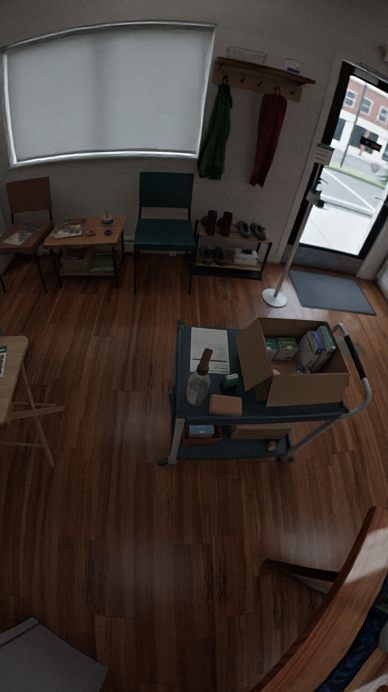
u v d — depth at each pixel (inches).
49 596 31.86
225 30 36.02
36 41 31.80
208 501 48.85
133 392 62.42
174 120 62.14
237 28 35.19
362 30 26.40
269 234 92.53
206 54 44.46
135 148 68.84
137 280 87.12
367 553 19.48
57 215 82.16
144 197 73.85
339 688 8.02
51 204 73.04
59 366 64.26
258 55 42.08
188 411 33.23
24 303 76.40
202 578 38.81
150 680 22.43
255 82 48.96
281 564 35.12
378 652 10.50
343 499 49.67
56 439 52.90
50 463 48.29
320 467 54.57
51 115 55.34
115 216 85.24
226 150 67.86
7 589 30.21
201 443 48.56
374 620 13.85
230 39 38.45
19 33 26.62
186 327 41.69
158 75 49.81
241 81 48.90
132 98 55.28
